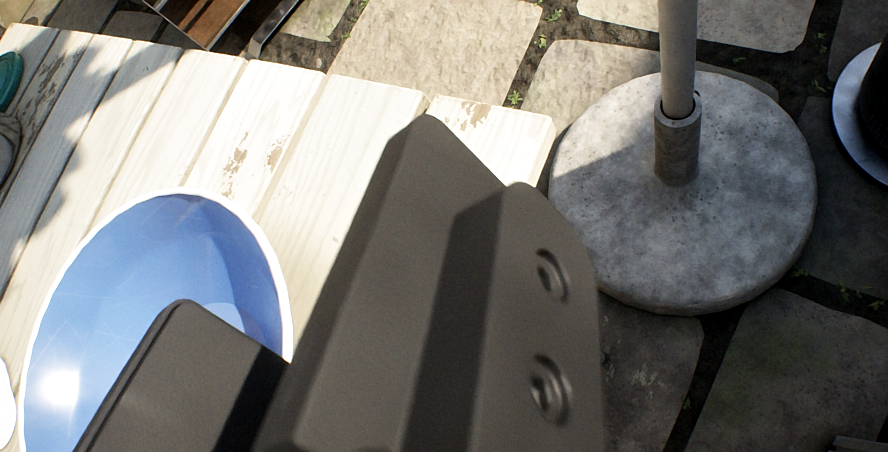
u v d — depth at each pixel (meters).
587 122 0.977
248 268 0.266
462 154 0.061
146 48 0.422
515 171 0.259
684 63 0.558
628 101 0.959
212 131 0.353
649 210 0.870
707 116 0.890
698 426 0.800
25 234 0.404
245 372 0.095
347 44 1.369
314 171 0.307
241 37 1.550
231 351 0.095
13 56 0.512
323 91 0.326
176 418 0.082
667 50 0.546
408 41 1.292
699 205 0.840
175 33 1.699
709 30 1.014
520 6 1.203
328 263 0.281
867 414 0.716
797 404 0.758
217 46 1.581
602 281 0.879
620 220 0.886
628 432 0.834
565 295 0.051
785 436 0.750
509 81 1.145
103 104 0.419
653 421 0.827
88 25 1.981
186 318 0.091
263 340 0.273
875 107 0.758
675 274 0.830
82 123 0.423
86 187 0.389
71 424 0.266
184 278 0.292
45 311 0.275
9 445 0.332
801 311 0.799
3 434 0.335
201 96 0.370
